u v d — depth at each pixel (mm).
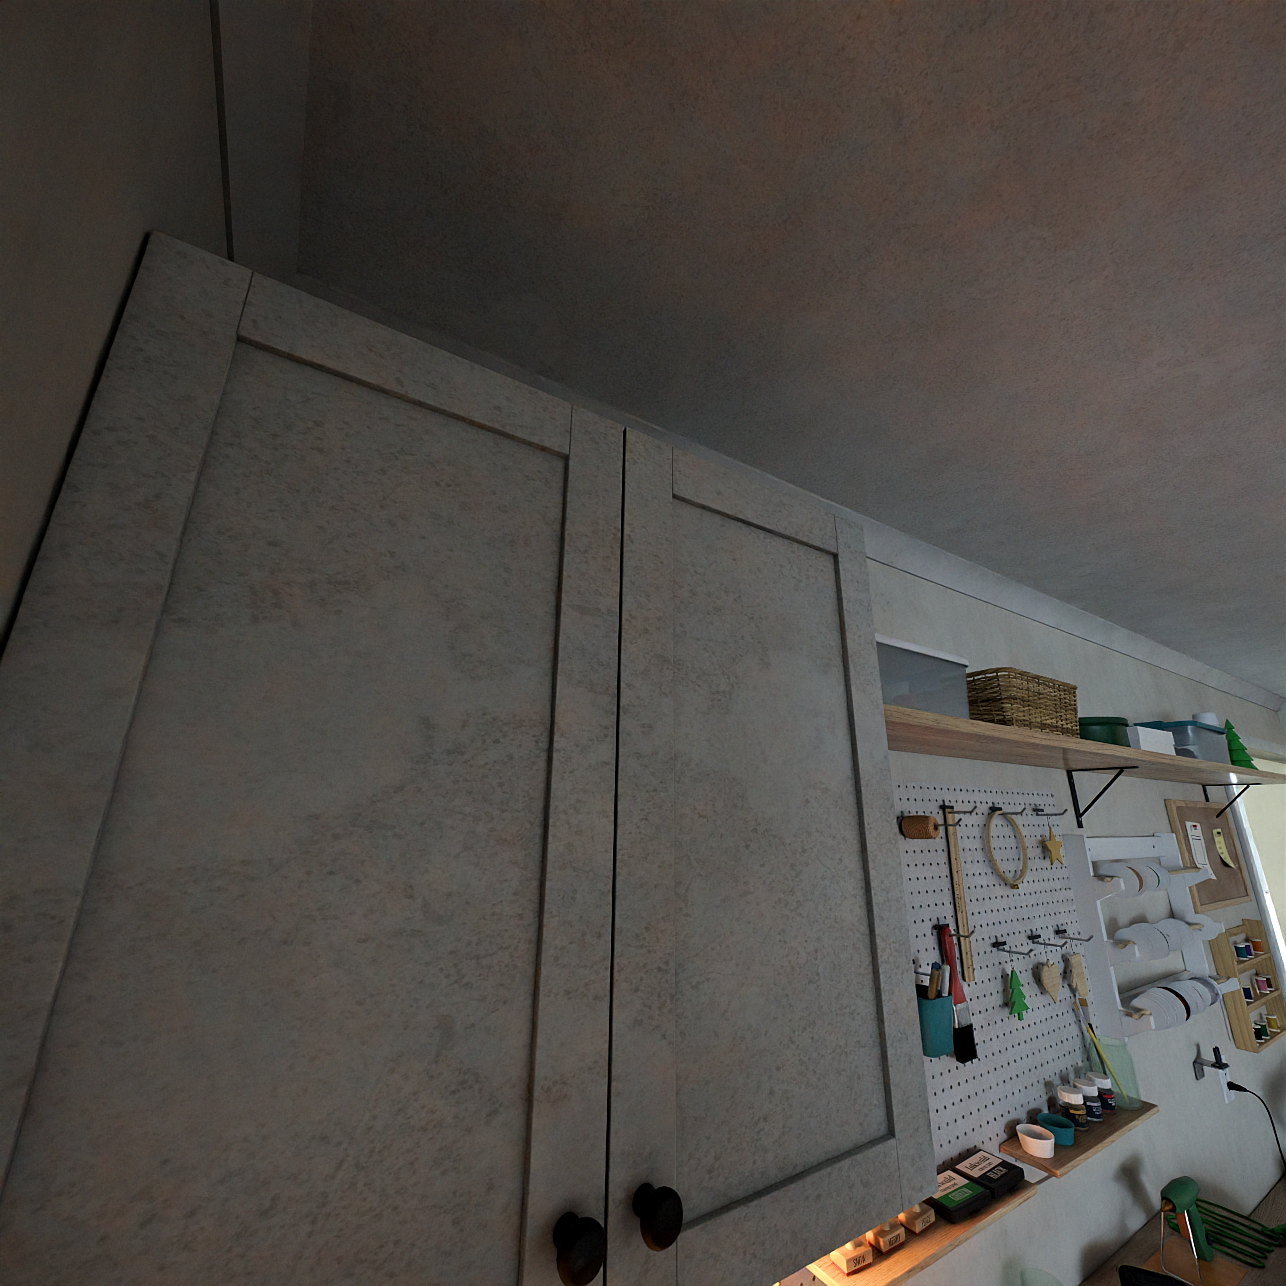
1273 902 2267
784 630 668
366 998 367
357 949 370
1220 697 2649
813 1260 483
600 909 457
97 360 366
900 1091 581
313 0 480
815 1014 557
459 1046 388
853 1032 577
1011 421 976
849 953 600
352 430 451
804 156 589
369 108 553
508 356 850
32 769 306
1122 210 638
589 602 522
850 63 516
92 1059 297
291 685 386
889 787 689
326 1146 339
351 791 390
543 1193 387
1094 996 1417
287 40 494
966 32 495
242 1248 310
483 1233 370
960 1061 1040
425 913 396
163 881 328
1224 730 1797
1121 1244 1242
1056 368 861
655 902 484
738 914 536
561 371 877
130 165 359
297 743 380
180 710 351
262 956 344
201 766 350
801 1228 484
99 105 309
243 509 396
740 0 477
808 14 485
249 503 399
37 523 330
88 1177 287
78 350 339
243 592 384
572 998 428
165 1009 316
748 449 1058
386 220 657
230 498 394
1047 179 608
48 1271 273
